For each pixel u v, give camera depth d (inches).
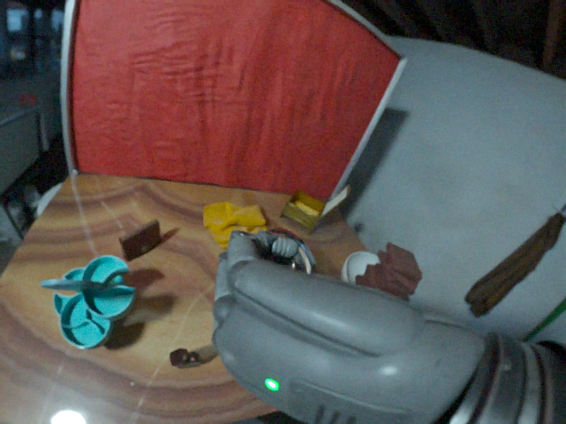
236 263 2.81
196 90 20.59
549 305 15.18
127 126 19.71
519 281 20.25
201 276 17.62
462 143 38.26
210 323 14.33
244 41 18.33
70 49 9.60
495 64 24.45
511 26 15.59
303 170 34.28
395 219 58.39
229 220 22.94
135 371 8.52
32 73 37.07
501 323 24.43
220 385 10.46
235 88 22.14
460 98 36.48
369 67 24.64
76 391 5.01
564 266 13.96
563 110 12.72
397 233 57.37
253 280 2.41
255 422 19.40
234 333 2.42
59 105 55.65
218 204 25.72
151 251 17.15
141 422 5.90
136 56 14.77
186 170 27.12
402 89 53.53
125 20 11.23
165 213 21.81
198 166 27.64
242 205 28.89
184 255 18.62
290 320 2.06
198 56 17.82
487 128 31.13
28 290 7.06
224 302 2.88
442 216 44.37
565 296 12.50
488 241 31.96
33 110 20.35
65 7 41.00
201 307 15.16
